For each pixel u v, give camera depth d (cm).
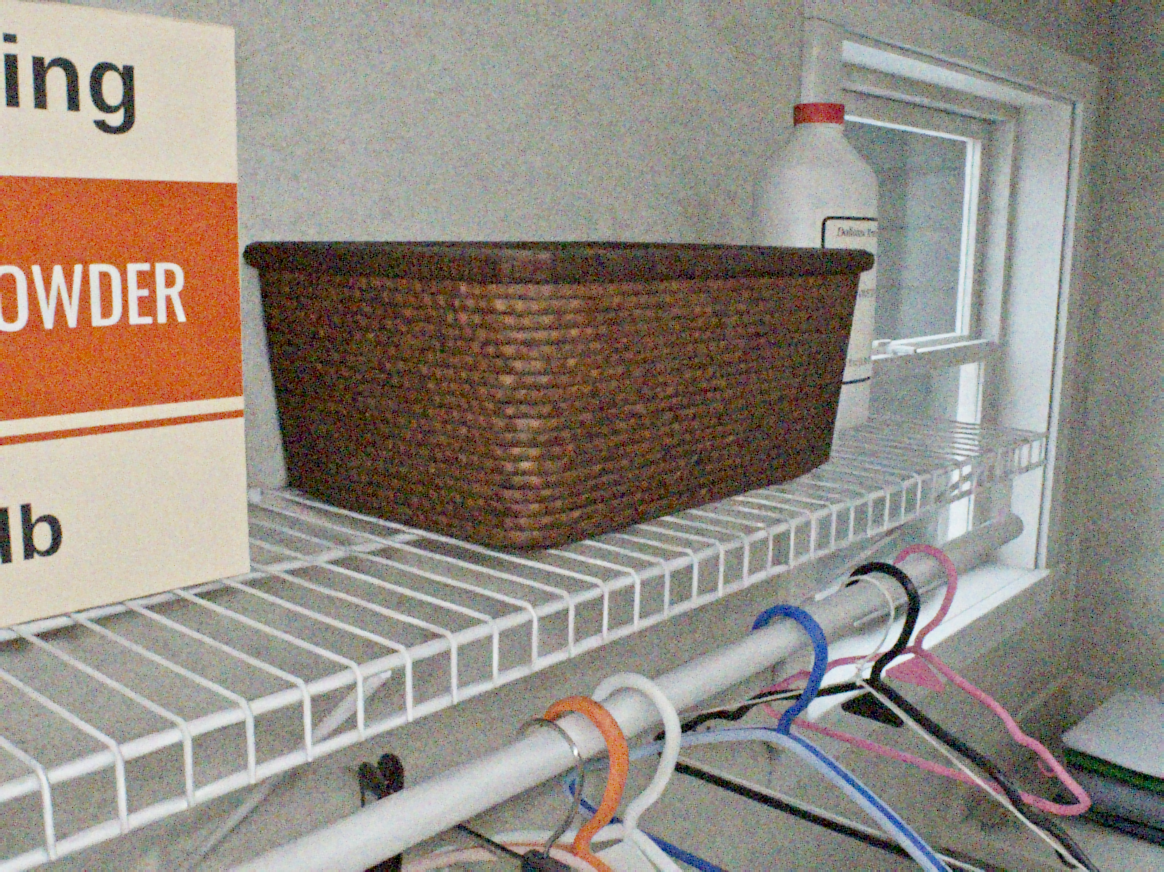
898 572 86.2
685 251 62.9
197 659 74.8
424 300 59.5
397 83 81.2
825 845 149.3
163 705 73.3
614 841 113.0
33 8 46.0
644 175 103.4
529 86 91.1
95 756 37.8
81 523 50.4
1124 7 199.2
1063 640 216.5
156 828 73.9
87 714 69.3
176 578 54.1
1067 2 177.7
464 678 94.1
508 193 90.9
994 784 91.1
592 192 98.4
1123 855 171.7
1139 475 207.6
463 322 57.9
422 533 65.5
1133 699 200.1
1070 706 218.9
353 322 63.7
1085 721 189.9
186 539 54.2
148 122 50.2
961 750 84.3
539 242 89.2
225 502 55.5
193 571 54.7
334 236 78.8
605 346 59.8
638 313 61.3
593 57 96.4
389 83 80.7
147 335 51.5
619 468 62.9
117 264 50.1
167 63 50.4
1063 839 80.0
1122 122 202.1
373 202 81.0
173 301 52.2
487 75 87.6
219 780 41.9
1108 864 169.2
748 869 134.4
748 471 73.2
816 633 75.4
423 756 91.6
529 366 56.7
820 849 148.3
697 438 68.0
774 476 75.9
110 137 49.1
